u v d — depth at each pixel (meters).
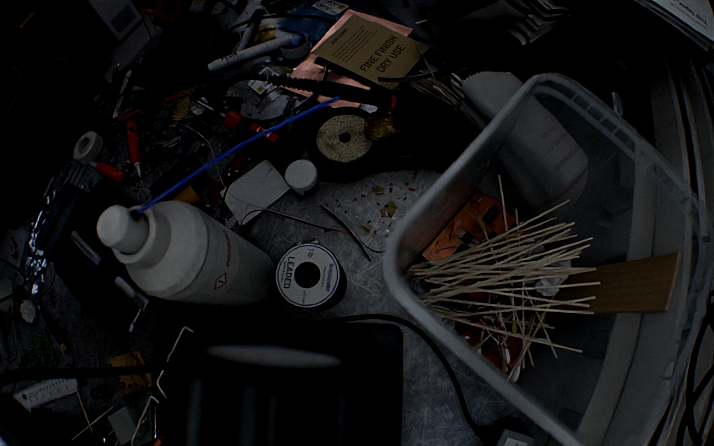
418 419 0.253
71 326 0.296
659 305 0.135
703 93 0.267
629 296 0.166
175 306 0.302
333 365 0.053
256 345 0.077
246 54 0.392
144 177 0.362
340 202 0.332
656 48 0.305
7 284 0.311
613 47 0.320
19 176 0.360
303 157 0.354
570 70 0.269
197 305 0.301
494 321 0.265
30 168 0.379
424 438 0.246
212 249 0.170
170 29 0.456
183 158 0.367
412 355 0.275
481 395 0.256
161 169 0.364
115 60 1.719
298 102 0.384
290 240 0.321
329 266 0.250
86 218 0.311
